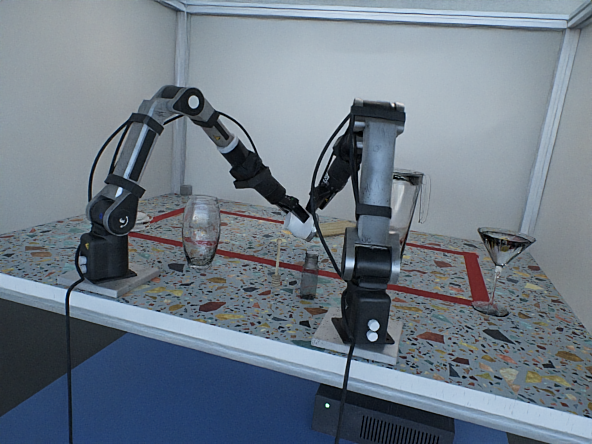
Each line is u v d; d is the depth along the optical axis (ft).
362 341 2.436
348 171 3.642
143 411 4.266
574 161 3.927
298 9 5.193
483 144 5.004
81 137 4.434
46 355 6.305
